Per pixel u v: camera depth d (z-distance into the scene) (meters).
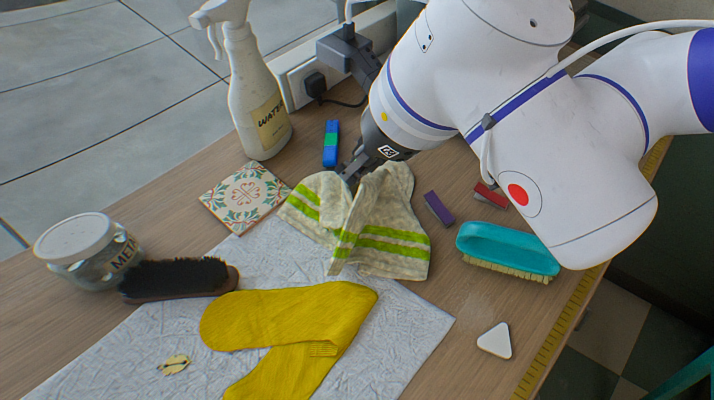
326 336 0.493
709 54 0.357
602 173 0.323
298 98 0.754
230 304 0.499
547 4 0.321
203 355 0.455
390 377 0.482
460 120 0.340
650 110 0.382
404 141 0.402
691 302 1.440
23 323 0.451
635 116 0.367
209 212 0.590
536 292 0.602
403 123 0.382
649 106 0.382
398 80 0.360
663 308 1.531
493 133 0.325
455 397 0.480
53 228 0.452
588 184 0.318
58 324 0.454
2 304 0.462
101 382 0.422
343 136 0.752
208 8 0.499
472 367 0.510
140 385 0.424
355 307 0.525
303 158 0.700
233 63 0.576
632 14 1.008
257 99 0.613
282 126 0.689
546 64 0.332
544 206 0.324
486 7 0.288
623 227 0.318
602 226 0.317
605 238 0.317
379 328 0.524
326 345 0.490
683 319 1.508
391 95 0.372
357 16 0.869
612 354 1.389
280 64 0.722
